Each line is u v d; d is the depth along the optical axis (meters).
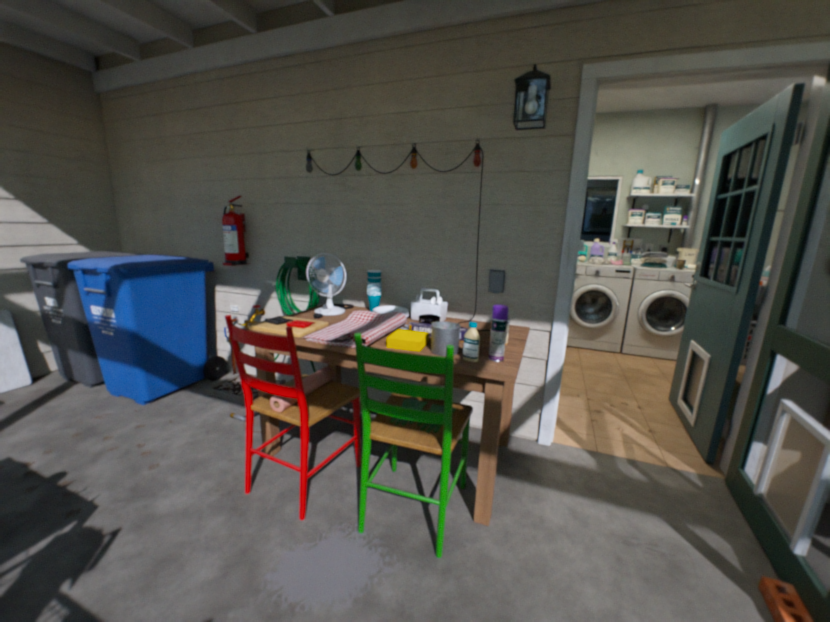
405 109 2.107
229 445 2.079
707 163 3.906
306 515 1.592
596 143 4.256
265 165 2.554
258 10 2.299
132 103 2.921
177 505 1.615
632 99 3.717
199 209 2.878
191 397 2.636
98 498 1.630
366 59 2.138
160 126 2.853
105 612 1.145
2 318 2.580
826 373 1.242
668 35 1.602
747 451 1.721
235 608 1.183
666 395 2.932
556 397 2.123
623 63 1.671
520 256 2.041
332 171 2.365
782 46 1.456
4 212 2.580
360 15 2.050
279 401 1.586
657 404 2.768
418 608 1.209
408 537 1.496
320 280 2.141
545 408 2.146
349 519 1.579
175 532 1.471
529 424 2.223
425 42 1.989
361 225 2.367
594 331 3.996
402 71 2.070
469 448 2.135
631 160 4.162
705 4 1.537
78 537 1.419
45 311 2.652
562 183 1.889
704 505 1.715
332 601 1.222
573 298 3.966
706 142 3.789
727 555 1.437
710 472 1.964
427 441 1.415
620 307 3.851
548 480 1.874
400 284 2.349
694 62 1.574
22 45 2.511
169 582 1.259
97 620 1.119
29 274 2.607
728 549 1.466
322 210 2.459
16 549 1.347
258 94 2.454
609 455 2.102
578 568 1.373
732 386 1.922
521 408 2.217
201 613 1.161
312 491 1.741
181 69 2.605
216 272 2.950
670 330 3.696
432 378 1.545
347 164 2.318
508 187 1.991
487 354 1.578
